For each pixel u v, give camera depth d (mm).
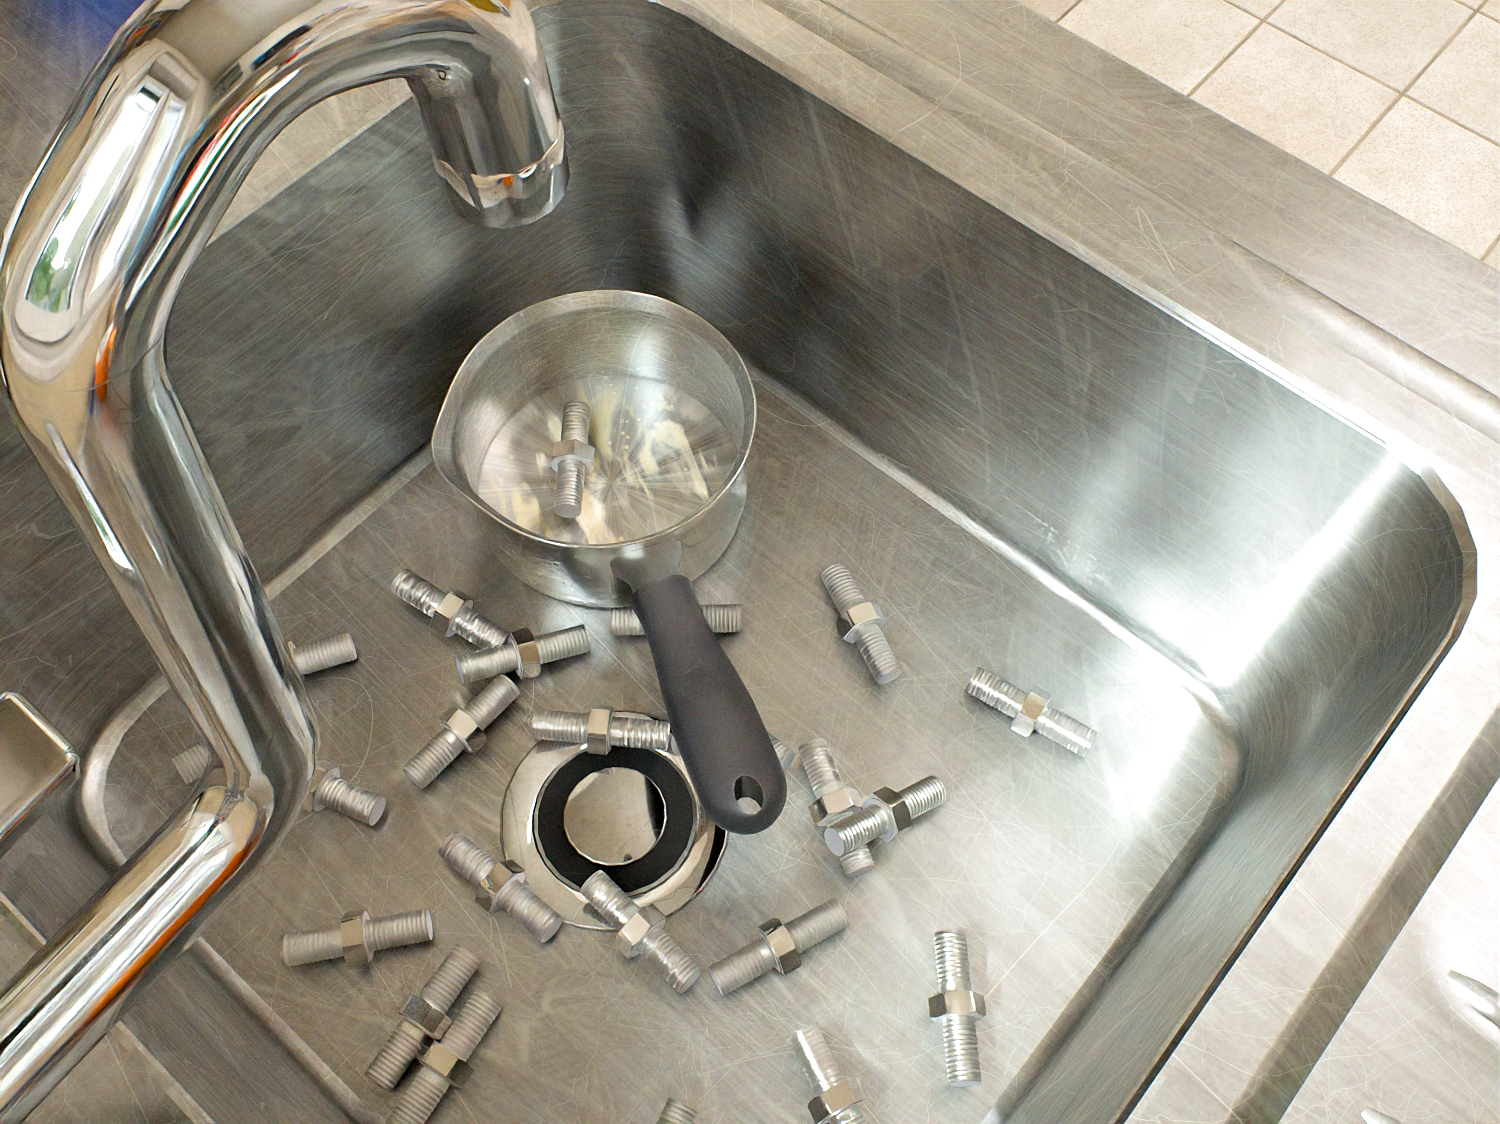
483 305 625
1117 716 592
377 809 559
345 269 547
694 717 506
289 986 536
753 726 502
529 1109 517
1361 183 1728
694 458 645
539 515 630
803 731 588
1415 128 1773
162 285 195
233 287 509
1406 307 481
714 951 544
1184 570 561
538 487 637
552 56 567
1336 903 381
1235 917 401
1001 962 544
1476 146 1760
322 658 586
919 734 588
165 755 580
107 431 204
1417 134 1768
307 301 541
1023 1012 535
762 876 559
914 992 538
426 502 638
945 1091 521
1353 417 458
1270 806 489
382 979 538
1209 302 478
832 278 591
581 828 564
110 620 554
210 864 311
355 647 604
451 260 592
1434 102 1795
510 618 611
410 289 583
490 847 563
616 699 594
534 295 650
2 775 244
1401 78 1815
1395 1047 370
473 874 544
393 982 538
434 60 212
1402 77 1816
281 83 191
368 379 593
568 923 548
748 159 578
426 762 563
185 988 472
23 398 199
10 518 489
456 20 210
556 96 583
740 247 621
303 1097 475
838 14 541
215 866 311
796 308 622
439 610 592
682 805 572
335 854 561
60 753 245
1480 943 383
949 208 518
